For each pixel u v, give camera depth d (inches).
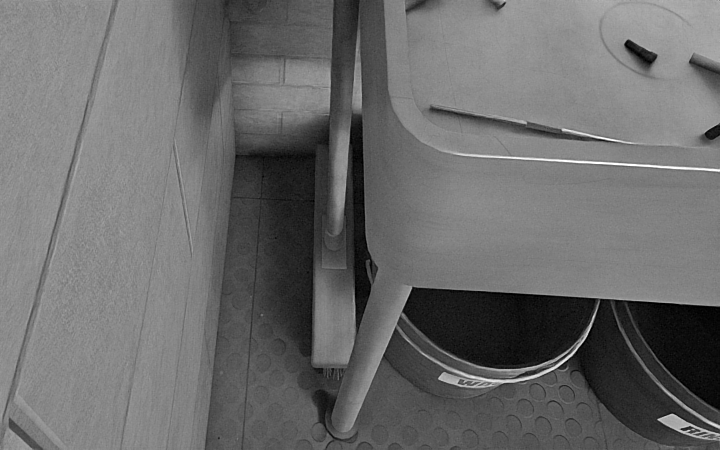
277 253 47.35
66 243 11.71
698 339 45.48
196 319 31.97
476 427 41.92
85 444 13.87
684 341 45.35
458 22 26.55
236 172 50.72
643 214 16.06
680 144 23.87
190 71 25.17
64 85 11.07
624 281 19.63
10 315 9.49
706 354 44.97
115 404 16.29
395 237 18.53
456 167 14.58
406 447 41.12
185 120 24.61
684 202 15.48
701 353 44.99
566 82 25.14
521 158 14.16
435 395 42.78
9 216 9.20
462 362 34.28
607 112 24.47
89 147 12.69
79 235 12.43
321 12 39.41
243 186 50.10
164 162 20.76
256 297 45.59
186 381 29.66
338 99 31.40
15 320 9.68
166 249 22.14
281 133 49.20
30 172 9.84
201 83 28.60
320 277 42.57
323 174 46.61
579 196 15.45
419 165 15.04
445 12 26.82
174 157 22.61
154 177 19.29
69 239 11.86
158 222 20.37
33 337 10.45
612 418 42.64
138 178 17.15
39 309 10.62
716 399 43.47
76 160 11.95
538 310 43.13
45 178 10.47
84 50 12.03
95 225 13.45
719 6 27.68
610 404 42.14
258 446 40.77
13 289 9.53
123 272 16.17
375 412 42.07
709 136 23.92
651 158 14.29
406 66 15.34
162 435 23.87
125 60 15.06
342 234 42.25
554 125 24.04
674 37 26.63
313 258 47.27
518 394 43.08
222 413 41.65
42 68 10.06
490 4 27.17
